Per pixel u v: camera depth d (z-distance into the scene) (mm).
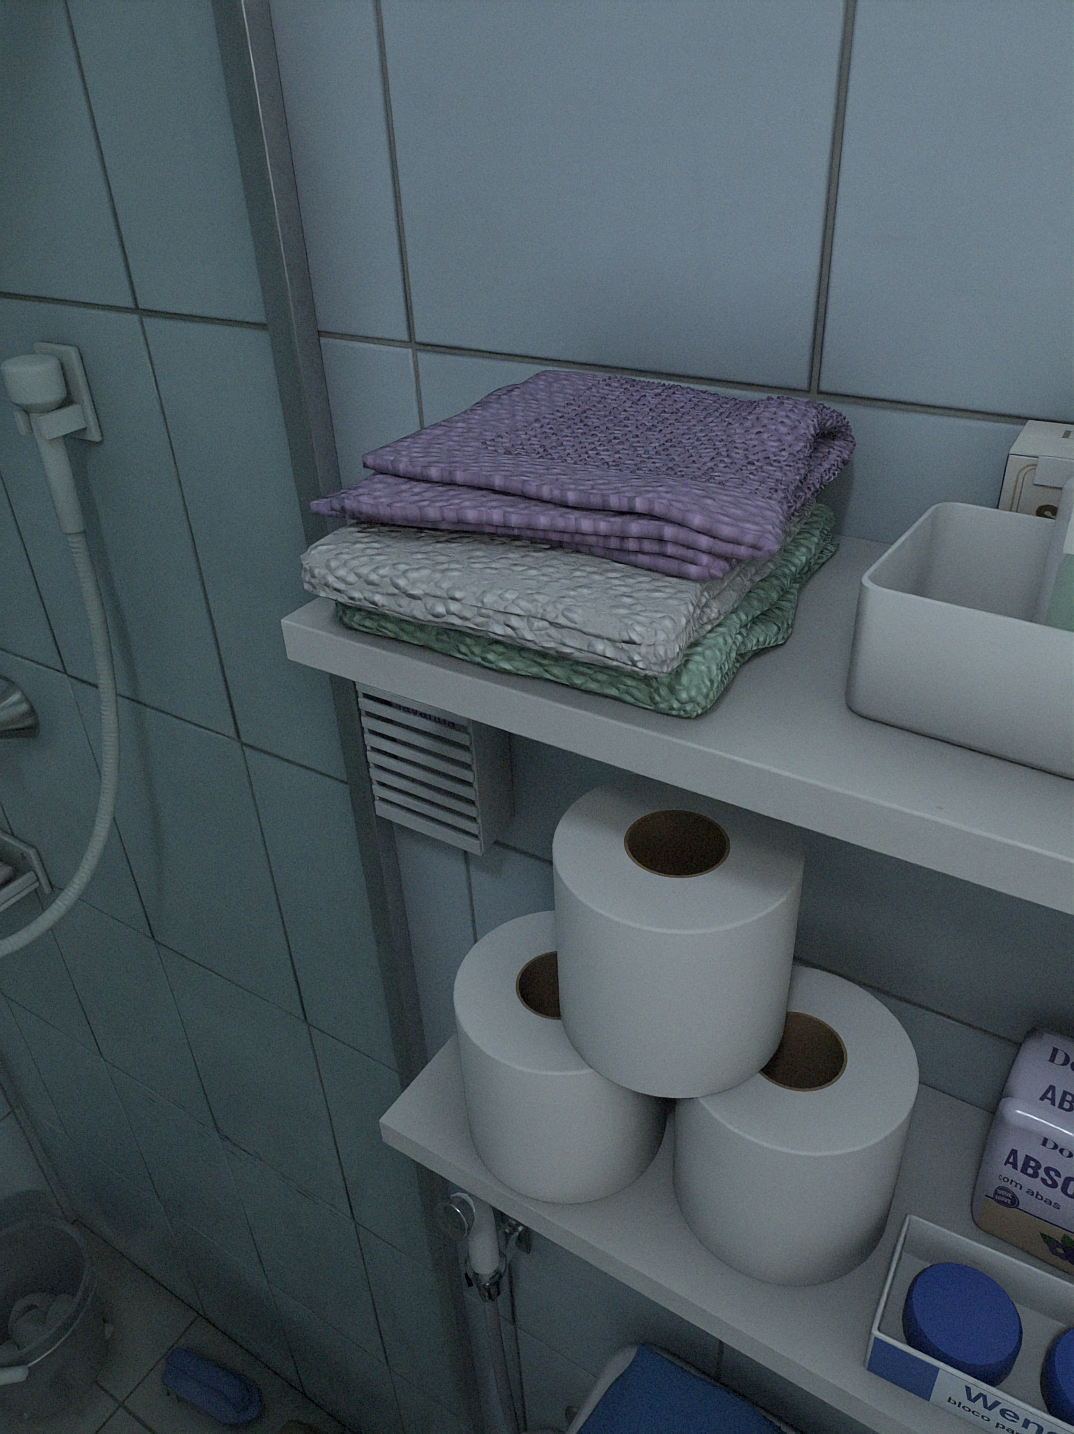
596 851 440
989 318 375
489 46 426
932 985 534
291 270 522
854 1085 454
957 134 353
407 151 469
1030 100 338
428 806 629
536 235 455
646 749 331
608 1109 486
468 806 608
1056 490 342
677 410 405
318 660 401
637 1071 448
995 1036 530
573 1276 899
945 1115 552
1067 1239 465
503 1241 894
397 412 546
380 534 370
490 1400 1143
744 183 398
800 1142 432
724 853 447
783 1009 461
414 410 539
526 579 333
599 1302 896
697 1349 843
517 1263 946
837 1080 457
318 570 359
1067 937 478
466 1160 542
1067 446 344
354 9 451
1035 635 281
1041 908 478
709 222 412
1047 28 327
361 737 670
